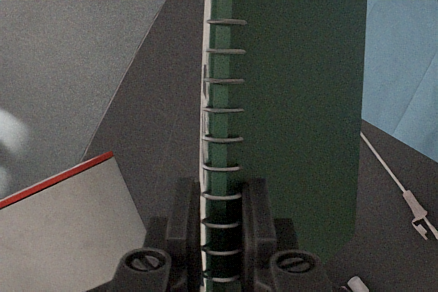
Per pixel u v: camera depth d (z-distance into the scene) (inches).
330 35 9.02
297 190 8.31
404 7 20.59
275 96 7.28
